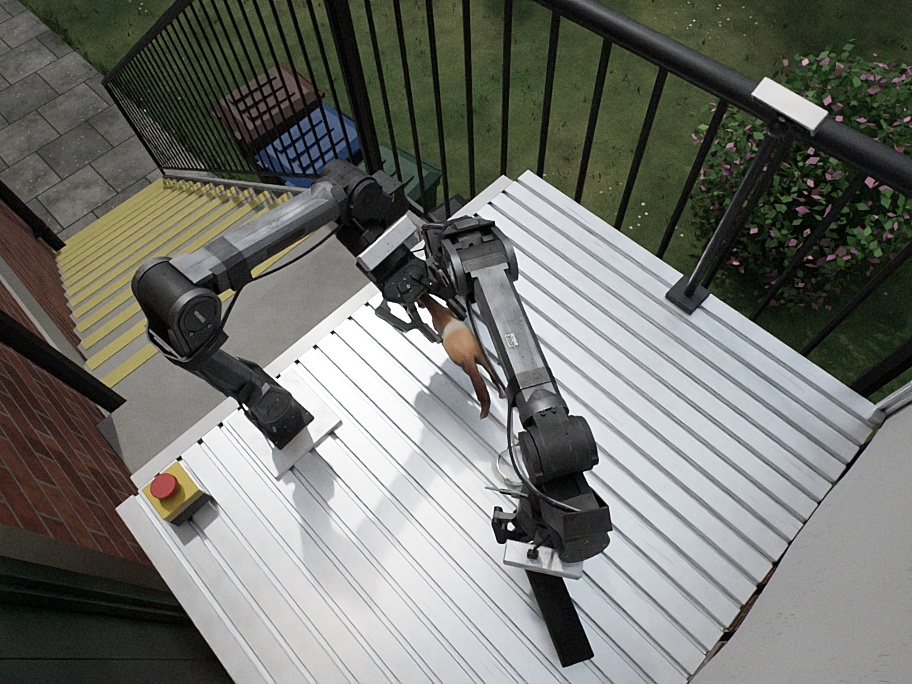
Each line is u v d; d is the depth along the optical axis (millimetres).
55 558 1072
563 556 646
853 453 987
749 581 905
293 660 894
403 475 1010
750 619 857
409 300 884
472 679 864
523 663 869
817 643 611
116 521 1366
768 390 1046
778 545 927
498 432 1036
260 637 903
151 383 1927
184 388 1913
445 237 833
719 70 925
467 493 989
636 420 1046
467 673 868
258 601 927
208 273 684
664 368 1076
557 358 1097
